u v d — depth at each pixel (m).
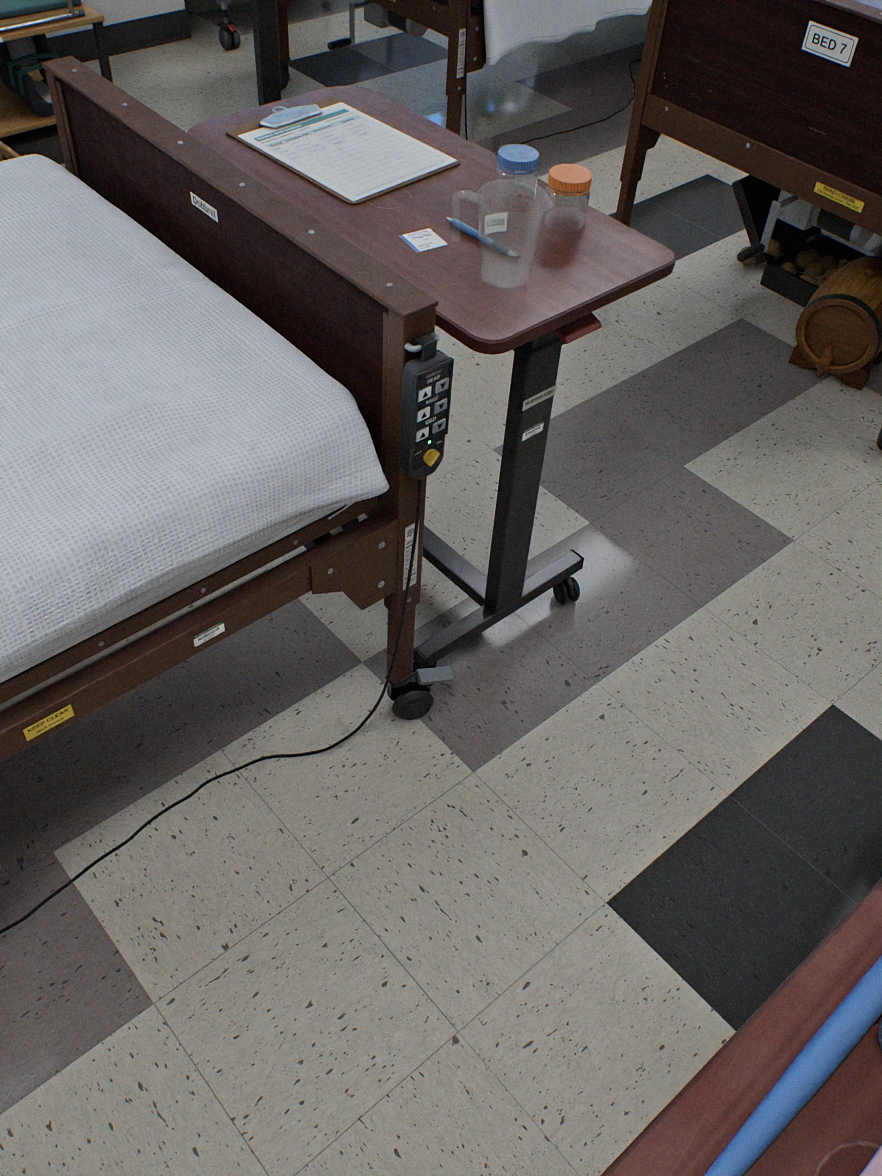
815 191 2.260
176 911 1.554
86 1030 1.429
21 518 1.116
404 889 1.597
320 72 3.789
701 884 1.628
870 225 2.200
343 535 1.432
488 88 3.765
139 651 1.273
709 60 2.316
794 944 1.567
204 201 1.482
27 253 1.493
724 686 1.904
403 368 1.264
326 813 1.681
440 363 1.266
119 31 3.772
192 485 1.178
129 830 1.642
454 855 1.641
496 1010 1.476
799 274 2.939
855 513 2.254
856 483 2.325
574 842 1.667
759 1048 0.662
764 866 1.655
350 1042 1.436
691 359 2.631
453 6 2.847
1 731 1.184
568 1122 1.379
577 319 1.417
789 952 1.558
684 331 2.719
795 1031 0.670
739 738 1.825
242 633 1.934
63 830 1.636
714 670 1.929
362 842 1.648
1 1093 1.369
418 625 1.969
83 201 1.605
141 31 3.825
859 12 2.016
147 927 1.534
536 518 2.192
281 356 1.349
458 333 1.312
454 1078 1.410
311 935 1.539
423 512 1.485
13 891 1.563
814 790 1.758
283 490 1.252
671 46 2.373
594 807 1.714
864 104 2.098
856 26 2.040
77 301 1.413
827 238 2.966
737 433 2.429
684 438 2.406
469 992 1.492
